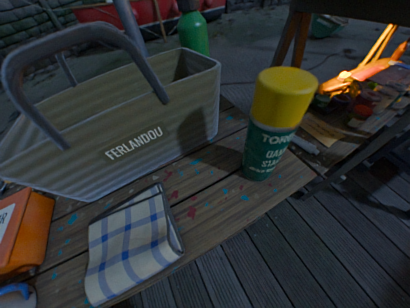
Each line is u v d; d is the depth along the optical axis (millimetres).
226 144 329
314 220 638
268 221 665
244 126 362
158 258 176
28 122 223
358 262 509
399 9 267
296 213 670
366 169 710
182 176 289
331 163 528
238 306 486
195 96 224
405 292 425
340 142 584
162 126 231
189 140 300
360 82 742
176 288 541
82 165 198
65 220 253
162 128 234
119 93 308
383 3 283
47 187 187
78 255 222
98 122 168
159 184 280
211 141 341
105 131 182
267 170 221
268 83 122
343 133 613
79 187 224
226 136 353
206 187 277
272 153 180
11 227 183
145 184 287
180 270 581
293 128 145
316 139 610
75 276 192
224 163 297
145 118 203
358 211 630
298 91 111
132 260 176
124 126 193
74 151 176
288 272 532
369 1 302
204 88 222
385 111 673
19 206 207
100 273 175
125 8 301
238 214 230
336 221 620
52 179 183
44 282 186
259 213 227
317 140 606
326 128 631
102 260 191
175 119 236
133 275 172
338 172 504
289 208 689
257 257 580
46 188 187
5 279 182
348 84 815
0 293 132
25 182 161
